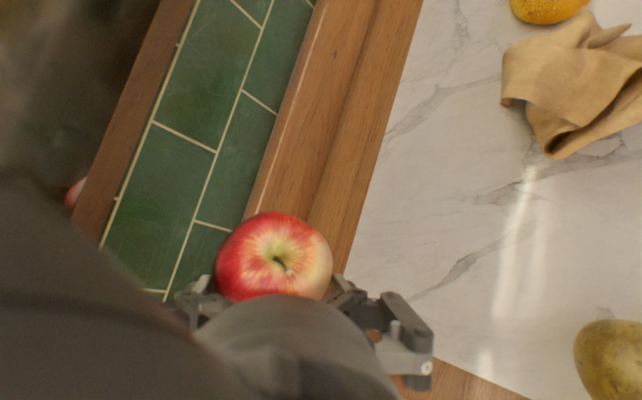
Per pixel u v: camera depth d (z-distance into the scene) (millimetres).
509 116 367
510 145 358
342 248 435
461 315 337
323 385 85
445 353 335
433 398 331
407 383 156
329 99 477
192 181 361
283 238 234
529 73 284
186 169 354
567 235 309
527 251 322
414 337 153
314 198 483
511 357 305
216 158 379
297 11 438
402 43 477
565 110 303
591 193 308
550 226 318
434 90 426
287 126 425
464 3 439
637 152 298
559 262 306
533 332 302
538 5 356
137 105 308
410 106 439
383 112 461
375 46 503
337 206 458
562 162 327
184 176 354
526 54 287
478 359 319
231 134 389
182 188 354
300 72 436
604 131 260
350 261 422
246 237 228
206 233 383
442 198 381
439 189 386
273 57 419
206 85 358
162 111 328
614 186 300
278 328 96
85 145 283
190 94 346
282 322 100
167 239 349
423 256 374
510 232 334
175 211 352
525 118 357
